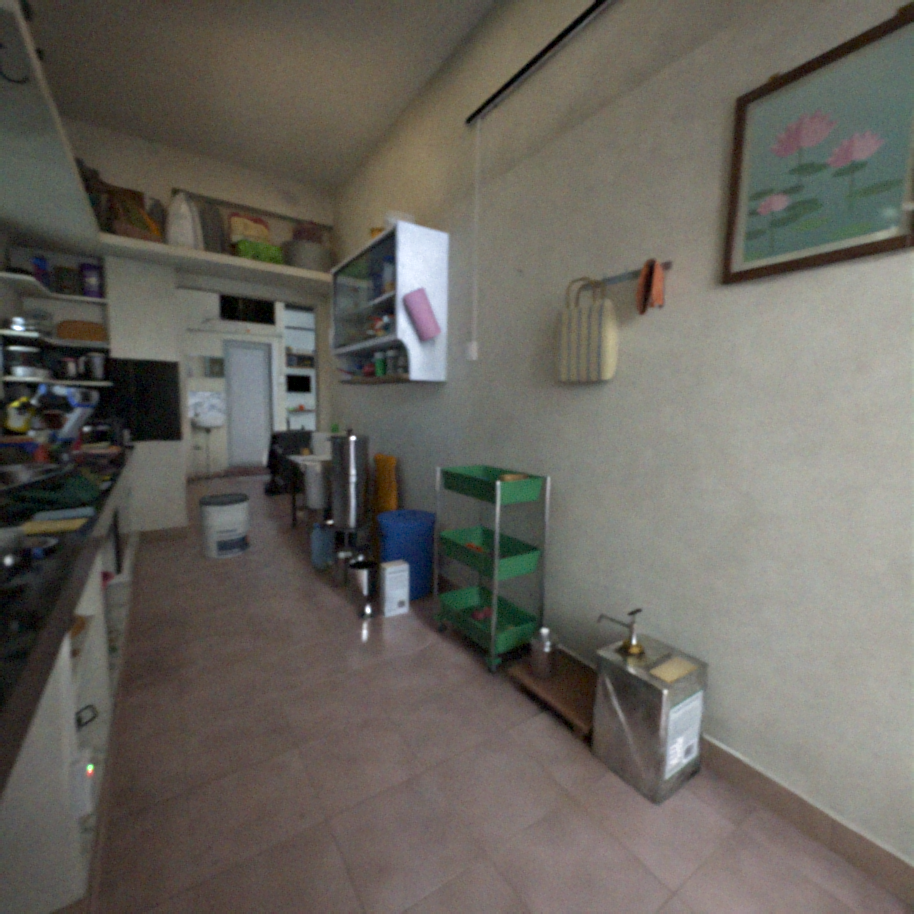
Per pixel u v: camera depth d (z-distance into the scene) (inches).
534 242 76.47
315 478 126.71
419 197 108.21
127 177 127.25
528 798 50.54
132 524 136.02
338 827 46.63
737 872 42.89
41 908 34.65
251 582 109.25
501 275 84.08
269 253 138.54
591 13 63.71
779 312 46.97
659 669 52.14
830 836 45.08
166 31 90.54
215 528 124.34
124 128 123.33
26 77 52.46
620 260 62.61
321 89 106.43
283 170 144.01
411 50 94.16
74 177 81.77
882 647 41.33
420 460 113.55
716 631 53.82
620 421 63.76
